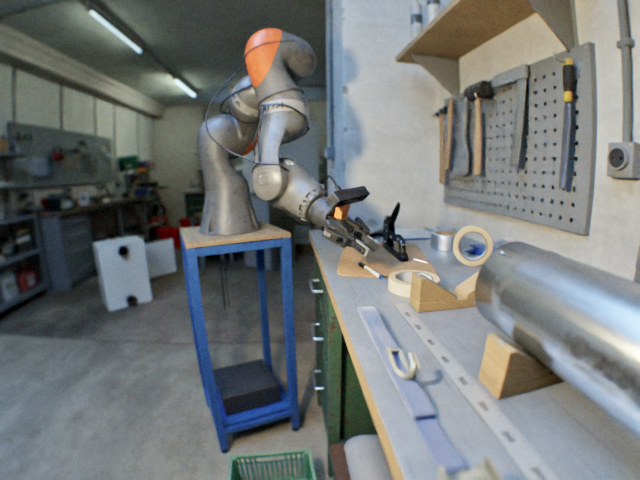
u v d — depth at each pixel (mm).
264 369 1447
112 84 4300
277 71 774
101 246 2490
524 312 303
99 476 966
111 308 2573
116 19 2483
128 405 1424
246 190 1175
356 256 926
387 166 1411
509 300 331
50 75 2980
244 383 1333
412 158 1415
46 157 3173
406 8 1254
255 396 1291
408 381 345
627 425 172
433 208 1477
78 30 2502
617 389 180
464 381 347
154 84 4861
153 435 1246
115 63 3617
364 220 1454
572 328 237
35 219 2670
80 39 2705
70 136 3637
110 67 3722
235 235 1118
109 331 2199
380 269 798
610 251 566
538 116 743
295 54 807
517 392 309
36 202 3080
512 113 853
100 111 4418
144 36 2994
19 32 2187
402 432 277
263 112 788
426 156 1419
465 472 206
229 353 2021
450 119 1155
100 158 4485
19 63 2431
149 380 1660
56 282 2955
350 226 753
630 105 465
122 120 5205
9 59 2276
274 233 1146
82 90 3814
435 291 544
